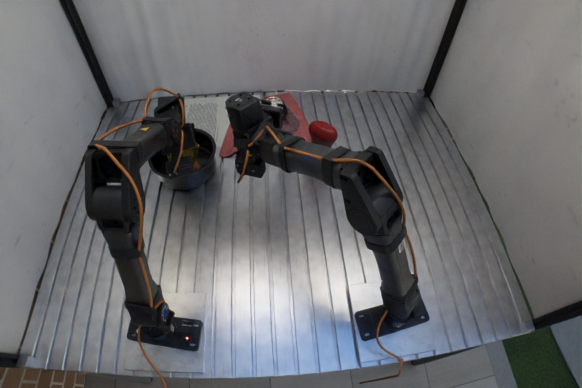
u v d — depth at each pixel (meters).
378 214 0.476
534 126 0.718
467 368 1.385
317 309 0.747
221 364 0.658
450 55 1.093
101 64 1.052
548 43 0.636
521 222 0.796
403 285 0.577
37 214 0.755
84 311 0.700
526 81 0.729
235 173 1.007
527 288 0.760
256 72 1.180
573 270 0.608
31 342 0.636
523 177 0.779
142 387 1.287
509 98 0.804
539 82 0.685
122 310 0.718
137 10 0.906
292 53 1.124
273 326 0.729
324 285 0.785
